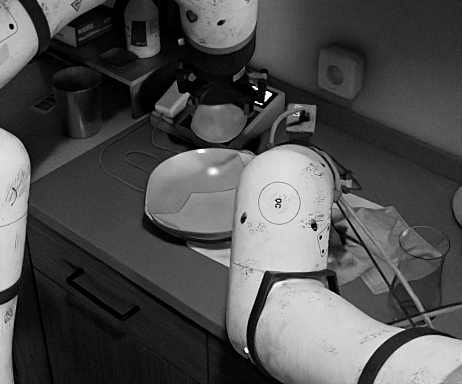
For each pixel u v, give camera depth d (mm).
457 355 650
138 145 1675
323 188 898
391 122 1636
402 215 1505
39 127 1798
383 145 1657
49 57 1964
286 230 884
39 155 1719
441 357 655
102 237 1461
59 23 1041
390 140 1640
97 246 1444
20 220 843
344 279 1368
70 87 1782
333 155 1648
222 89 1323
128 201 1538
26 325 1781
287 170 880
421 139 1607
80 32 1866
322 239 907
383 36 1558
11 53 981
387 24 1540
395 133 1625
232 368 1350
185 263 1409
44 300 1707
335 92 1641
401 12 1509
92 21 1882
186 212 1501
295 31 1693
